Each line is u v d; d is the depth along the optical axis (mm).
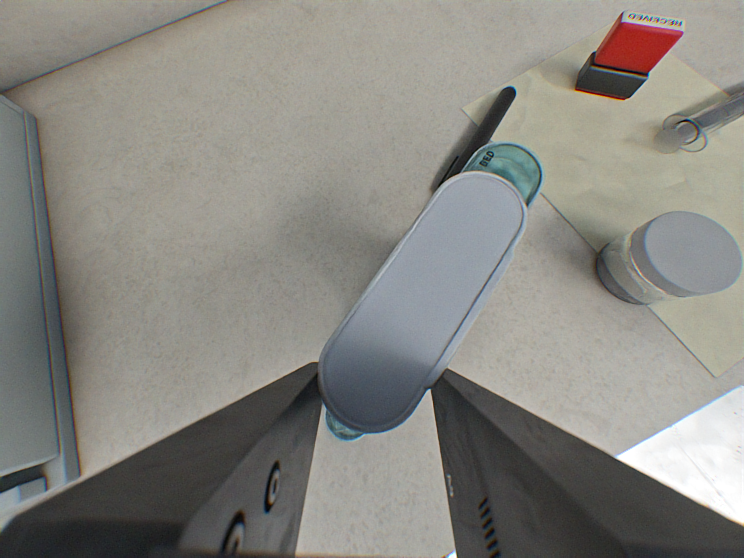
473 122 285
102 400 232
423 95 300
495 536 59
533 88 291
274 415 61
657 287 187
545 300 230
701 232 184
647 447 273
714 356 208
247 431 53
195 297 253
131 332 247
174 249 268
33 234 267
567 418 205
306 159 287
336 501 200
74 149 314
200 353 238
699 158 255
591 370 212
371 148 285
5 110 298
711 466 265
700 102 272
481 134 260
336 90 311
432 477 200
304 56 329
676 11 308
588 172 259
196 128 310
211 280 256
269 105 311
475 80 301
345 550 192
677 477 264
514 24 320
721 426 273
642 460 270
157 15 351
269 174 285
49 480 207
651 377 208
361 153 284
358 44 328
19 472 210
